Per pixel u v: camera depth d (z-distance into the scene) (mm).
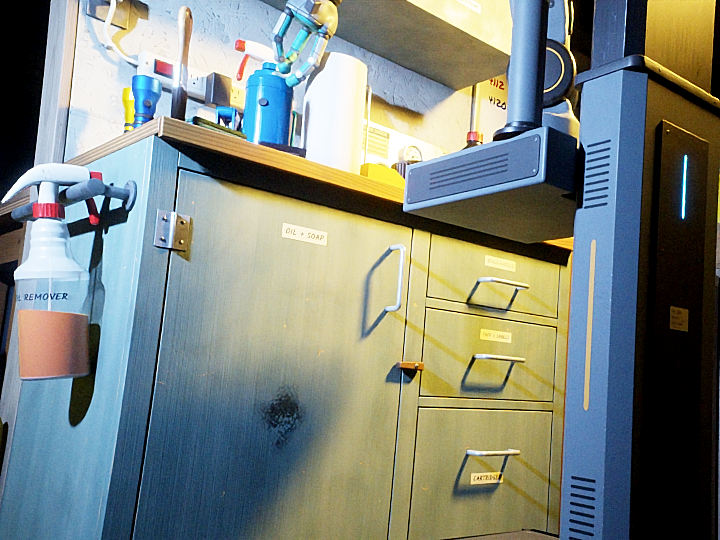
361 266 1380
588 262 1015
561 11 1266
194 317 1162
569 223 1232
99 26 1543
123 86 1566
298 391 1280
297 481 1273
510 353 1651
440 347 1507
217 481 1179
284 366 1263
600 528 947
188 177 1166
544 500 1710
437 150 2141
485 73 2076
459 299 1549
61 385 1273
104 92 1541
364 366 1375
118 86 1559
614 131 1012
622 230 990
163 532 1123
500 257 1640
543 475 1711
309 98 1398
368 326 1385
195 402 1159
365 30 1880
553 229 1285
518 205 1132
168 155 1147
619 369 968
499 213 1191
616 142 1007
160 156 1139
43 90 1559
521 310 1682
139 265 1111
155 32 1616
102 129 1534
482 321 1593
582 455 981
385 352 1410
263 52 1601
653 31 1054
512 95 1070
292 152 1295
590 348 993
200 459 1162
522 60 1069
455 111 2204
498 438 1613
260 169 1248
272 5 1798
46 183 1154
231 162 1214
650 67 1016
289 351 1271
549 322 1748
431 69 2074
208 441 1171
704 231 1098
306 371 1292
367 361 1380
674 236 1042
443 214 1222
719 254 2459
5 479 1403
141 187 1142
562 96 1236
